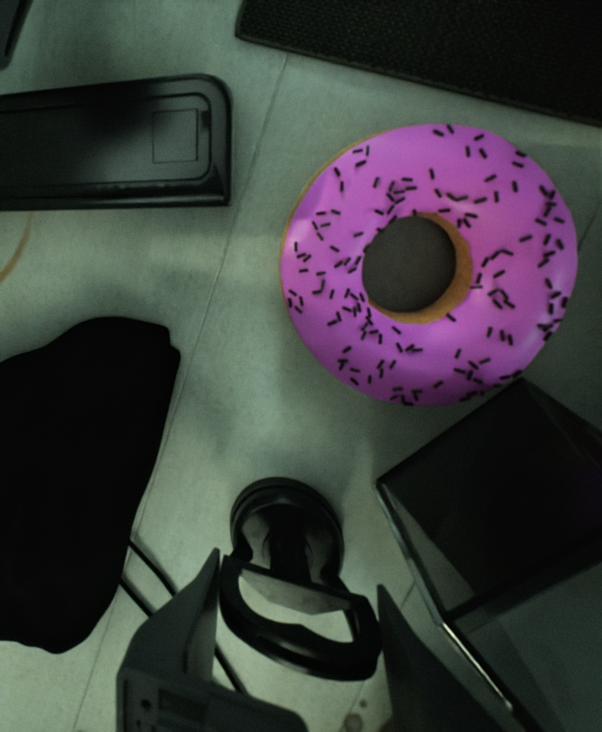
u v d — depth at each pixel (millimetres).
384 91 201
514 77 185
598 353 191
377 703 239
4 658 313
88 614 256
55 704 305
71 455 243
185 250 237
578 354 193
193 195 181
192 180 183
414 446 217
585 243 187
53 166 198
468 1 186
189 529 258
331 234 185
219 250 232
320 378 226
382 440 221
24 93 198
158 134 183
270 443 238
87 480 247
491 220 169
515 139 190
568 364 194
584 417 195
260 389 236
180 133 180
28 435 238
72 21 239
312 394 228
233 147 203
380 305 213
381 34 197
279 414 234
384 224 183
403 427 217
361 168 180
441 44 191
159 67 229
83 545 241
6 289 273
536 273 165
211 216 231
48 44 244
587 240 187
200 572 202
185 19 222
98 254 252
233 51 217
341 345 189
